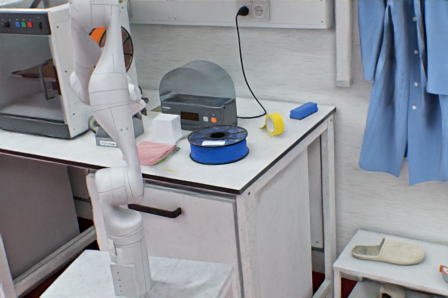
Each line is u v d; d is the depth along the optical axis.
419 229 2.477
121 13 2.488
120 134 1.442
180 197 2.040
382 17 2.170
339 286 2.405
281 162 2.084
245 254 1.964
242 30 2.540
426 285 2.210
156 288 1.578
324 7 2.251
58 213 3.129
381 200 2.513
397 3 2.081
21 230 2.933
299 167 2.360
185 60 2.737
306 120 2.335
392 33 2.174
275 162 2.034
